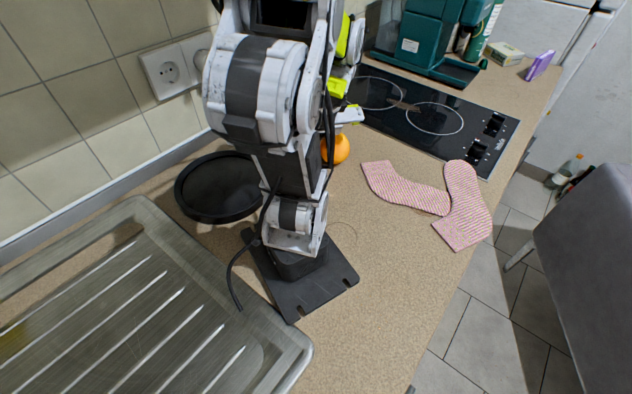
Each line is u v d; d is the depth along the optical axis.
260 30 0.228
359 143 0.701
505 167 0.661
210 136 0.680
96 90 0.465
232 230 0.527
